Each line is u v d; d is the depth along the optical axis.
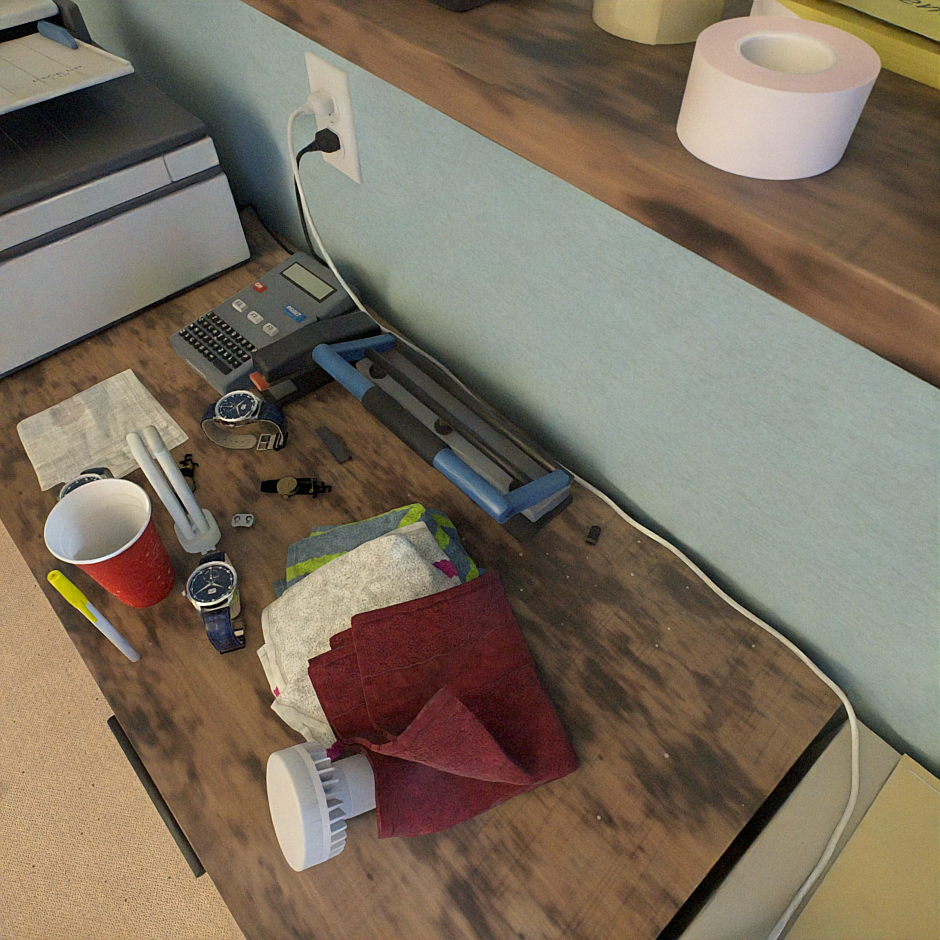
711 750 0.546
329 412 0.761
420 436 0.634
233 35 0.795
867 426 0.446
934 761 0.570
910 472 0.441
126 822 1.185
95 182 0.726
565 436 0.726
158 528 0.670
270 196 0.964
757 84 0.183
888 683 0.561
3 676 1.339
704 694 0.573
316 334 0.748
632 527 0.672
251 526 0.672
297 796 0.450
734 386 0.513
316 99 0.694
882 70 0.241
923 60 0.232
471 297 0.717
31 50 0.800
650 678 0.581
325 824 0.452
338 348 0.718
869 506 0.480
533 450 0.672
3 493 0.695
